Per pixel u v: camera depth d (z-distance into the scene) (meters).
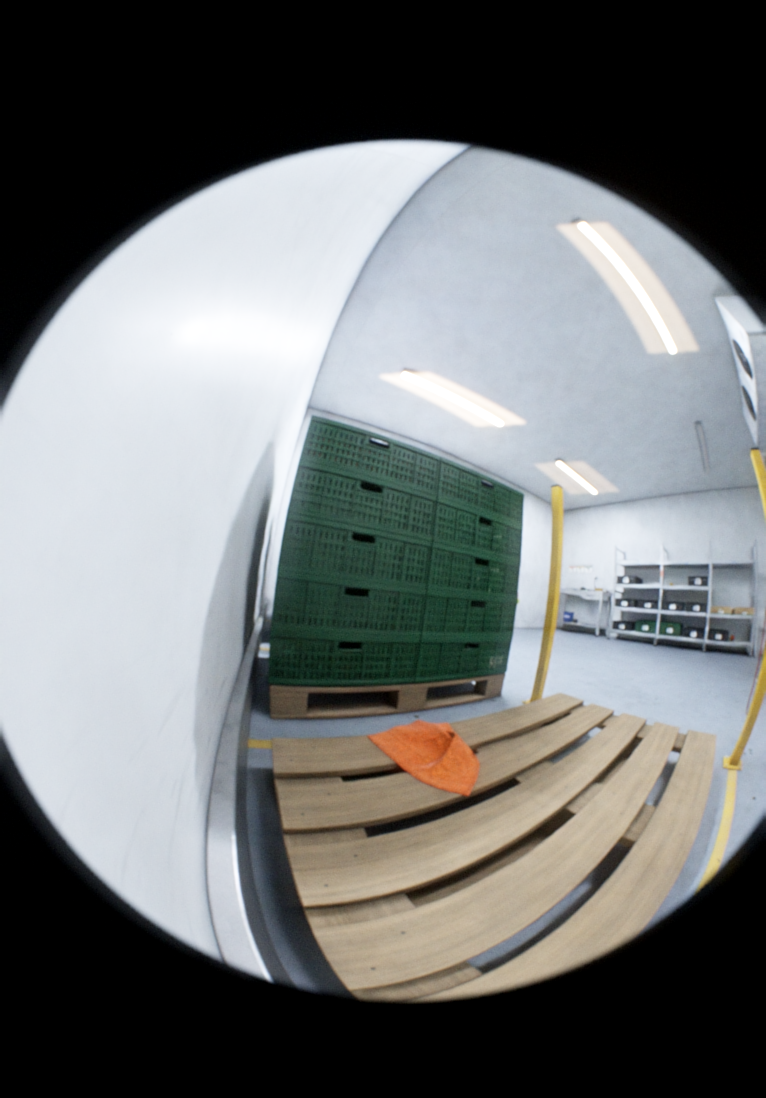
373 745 0.592
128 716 0.098
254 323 0.187
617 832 0.209
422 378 2.457
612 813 0.267
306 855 0.218
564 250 0.583
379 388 2.744
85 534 0.065
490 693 1.327
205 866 0.104
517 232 0.569
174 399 0.118
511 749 0.599
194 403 0.153
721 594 2.352
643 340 1.046
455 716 1.091
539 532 5.340
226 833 0.176
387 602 1.055
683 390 1.267
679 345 0.814
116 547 0.098
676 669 1.656
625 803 0.280
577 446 3.149
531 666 2.069
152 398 0.090
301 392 1.309
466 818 0.343
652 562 3.348
